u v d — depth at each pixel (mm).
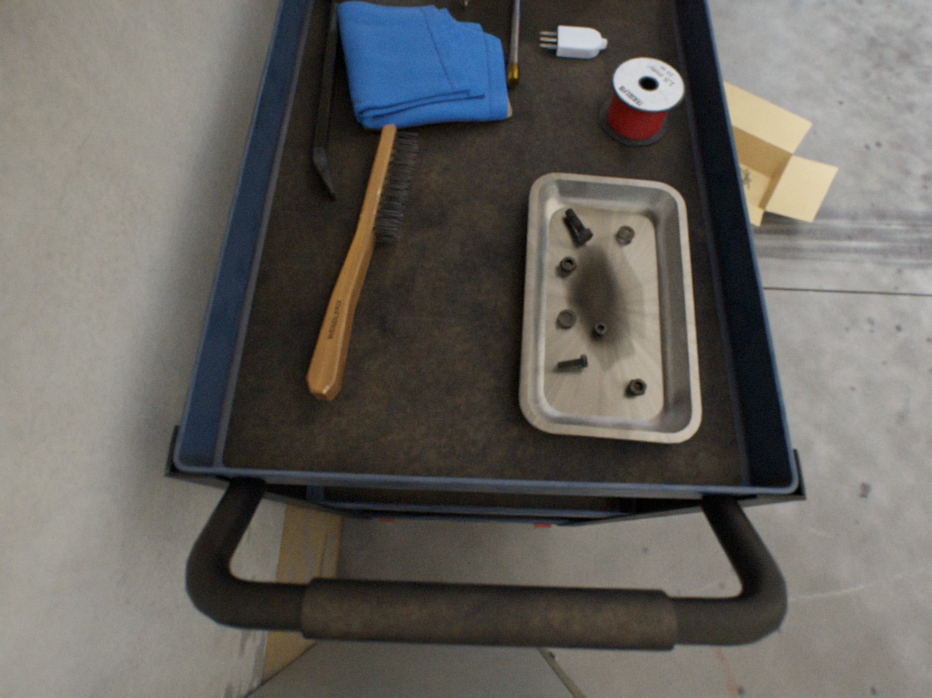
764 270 1381
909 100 1609
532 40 558
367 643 936
